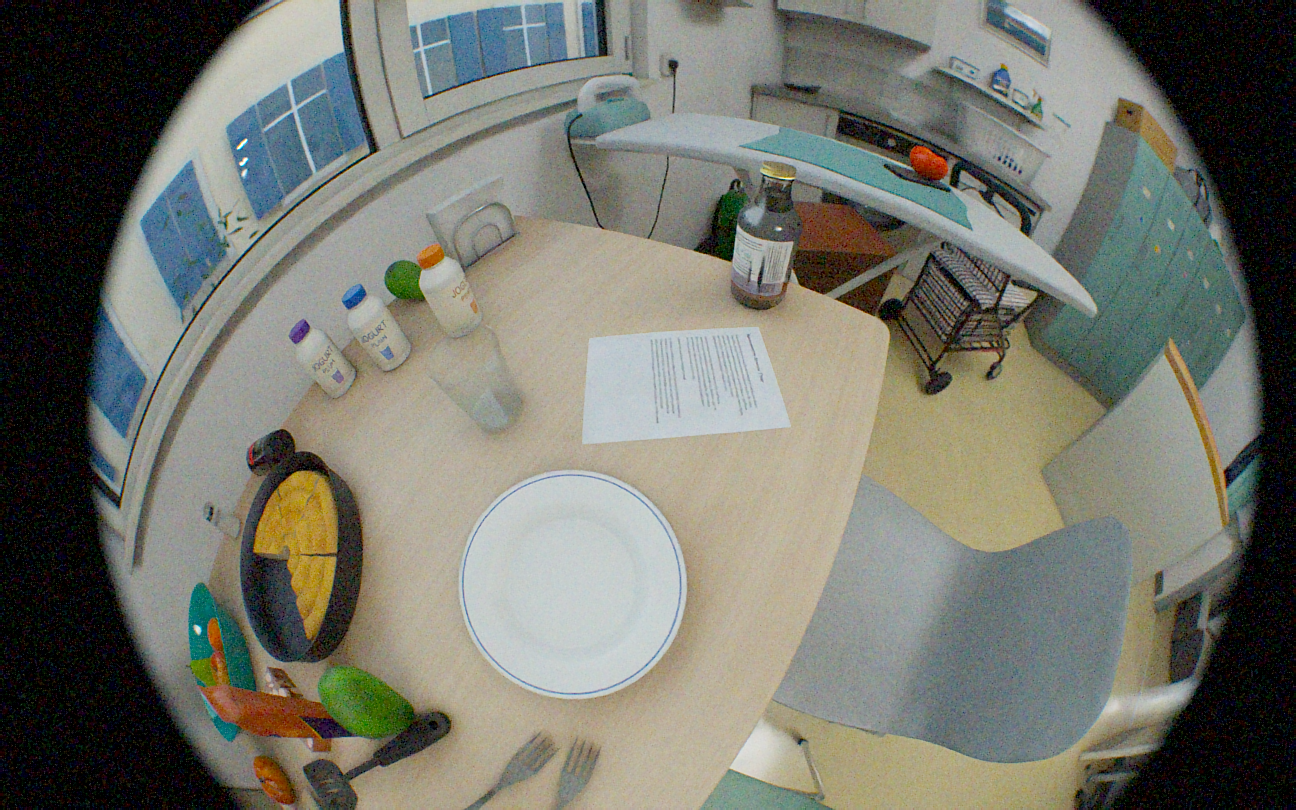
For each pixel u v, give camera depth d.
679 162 1.184
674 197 1.288
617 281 0.487
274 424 0.355
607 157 0.857
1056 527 0.913
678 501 0.311
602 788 0.170
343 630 0.209
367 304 0.329
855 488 0.314
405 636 0.227
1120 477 0.596
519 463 0.330
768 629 0.248
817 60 1.325
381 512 0.293
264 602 0.195
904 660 0.436
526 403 0.370
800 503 0.308
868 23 0.813
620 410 0.364
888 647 0.457
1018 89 0.672
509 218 0.554
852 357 0.407
